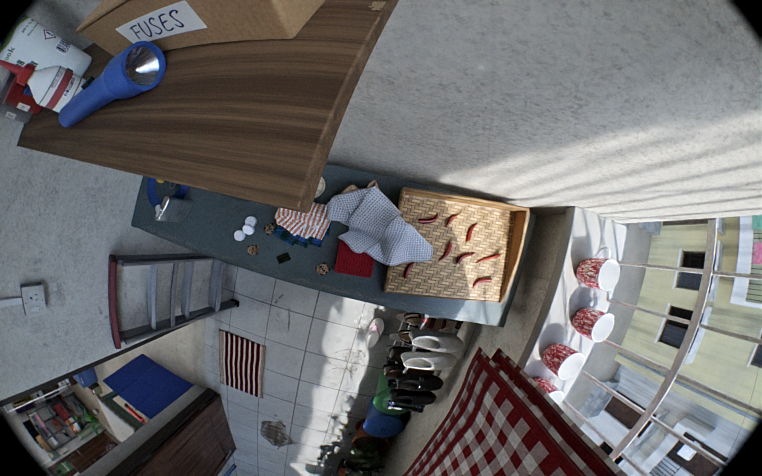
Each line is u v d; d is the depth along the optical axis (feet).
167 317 3.163
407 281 2.162
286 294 4.935
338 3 0.332
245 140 0.323
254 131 0.323
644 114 0.471
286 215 2.054
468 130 1.112
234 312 4.921
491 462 0.817
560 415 0.736
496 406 1.065
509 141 1.090
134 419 2.563
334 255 2.183
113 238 1.969
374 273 2.179
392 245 1.972
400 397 3.033
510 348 2.211
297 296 4.934
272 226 2.167
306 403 4.851
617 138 0.681
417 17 0.477
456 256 2.168
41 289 0.822
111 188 1.802
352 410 4.847
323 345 4.902
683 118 0.355
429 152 1.559
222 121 0.324
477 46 0.539
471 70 0.663
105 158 0.324
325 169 2.206
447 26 0.488
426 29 0.521
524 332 2.100
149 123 0.325
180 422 3.125
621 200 1.228
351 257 2.069
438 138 1.304
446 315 2.166
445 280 2.162
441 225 2.176
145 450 1.734
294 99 0.325
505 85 0.684
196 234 2.190
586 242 1.693
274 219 2.193
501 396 1.078
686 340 0.699
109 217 1.859
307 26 0.330
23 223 0.638
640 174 0.826
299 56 0.327
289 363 4.887
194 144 0.323
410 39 0.580
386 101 1.020
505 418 0.932
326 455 4.785
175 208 1.957
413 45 0.607
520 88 0.670
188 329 4.909
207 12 0.228
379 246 2.081
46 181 0.868
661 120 0.439
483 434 1.054
